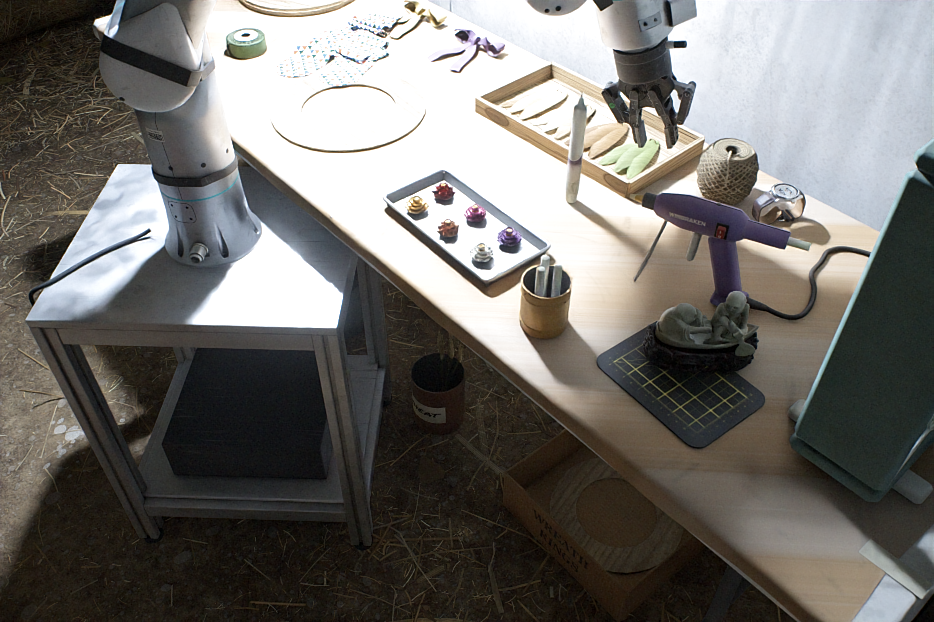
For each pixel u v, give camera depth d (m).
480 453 1.862
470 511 1.755
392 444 1.880
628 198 1.311
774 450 0.961
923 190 0.675
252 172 1.528
